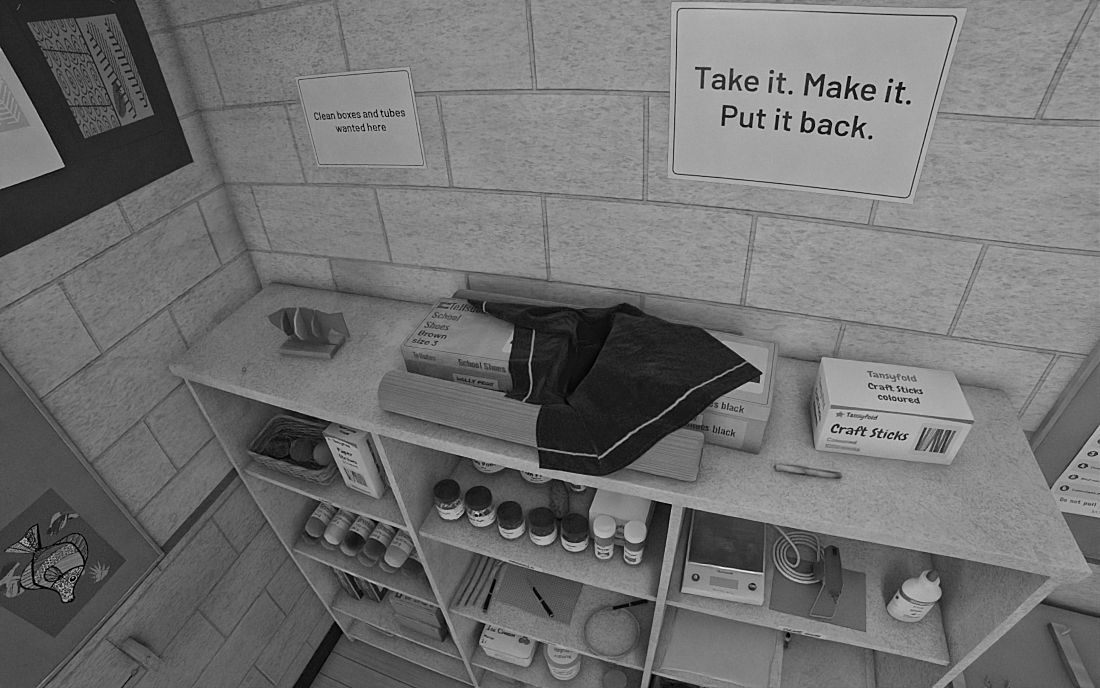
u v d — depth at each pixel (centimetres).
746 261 101.0
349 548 162.1
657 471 85.2
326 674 202.5
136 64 108.1
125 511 120.2
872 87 76.0
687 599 110.2
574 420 89.3
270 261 149.1
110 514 116.8
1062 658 109.9
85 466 109.9
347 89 108.9
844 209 88.5
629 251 108.8
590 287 117.1
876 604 103.0
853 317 99.0
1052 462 98.0
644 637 142.0
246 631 164.9
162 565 133.1
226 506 153.6
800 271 98.0
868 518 76.9
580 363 104.8
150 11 108.8
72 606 109.5
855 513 78.0
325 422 158.0
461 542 126.8
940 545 72.1
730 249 100.8
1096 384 86.4
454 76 99.9
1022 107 69.8
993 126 72.5
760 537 116.7
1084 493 99.0
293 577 185.6
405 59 101.0
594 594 154.1
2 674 98.2
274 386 115.0
